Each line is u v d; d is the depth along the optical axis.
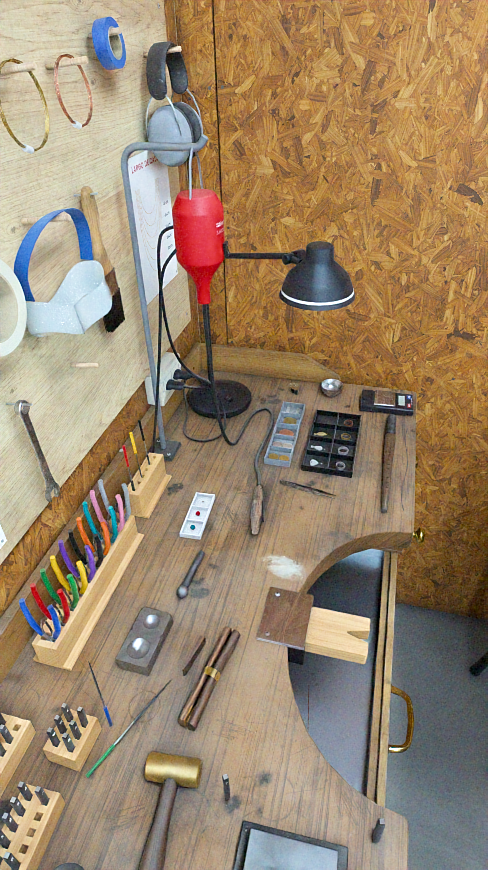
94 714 0.761
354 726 0.982
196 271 0.915
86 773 0.696
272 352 1.435
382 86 1.078
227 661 0.820
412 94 1.073
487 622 1.899
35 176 0.719
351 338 1.411
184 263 0.906
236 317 1.461
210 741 0.729
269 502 1.091
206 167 1.255
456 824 1.424
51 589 0.823
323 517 1.055
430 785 1.498
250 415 1.322
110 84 0.866
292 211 1.263
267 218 1.287
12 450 0.751
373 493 1.106
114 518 0.899
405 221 1.213
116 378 1.026
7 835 0.621
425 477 1.611
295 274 0.891
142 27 0.940
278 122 1.162
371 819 0.653
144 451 1.200
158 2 0.984
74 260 0.835
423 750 1.570
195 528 1.035
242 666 0.813
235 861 0.617
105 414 1.002
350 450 1.214
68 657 0.824
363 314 1.365
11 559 0.814
